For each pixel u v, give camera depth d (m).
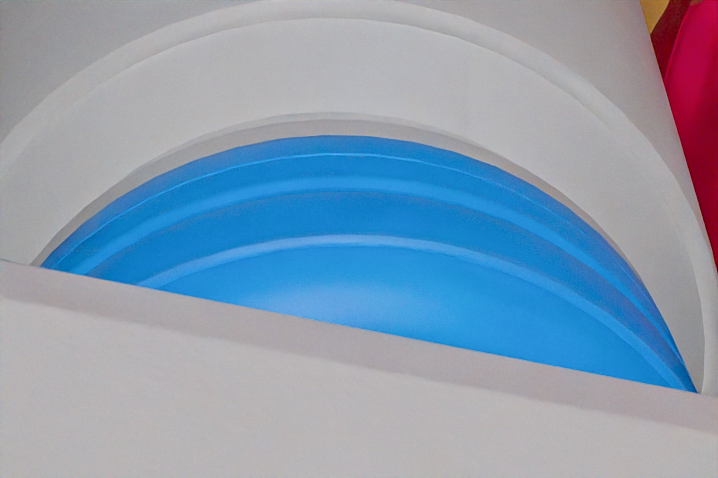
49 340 0.057
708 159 0.205
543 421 0.059
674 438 0.060
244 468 0.053
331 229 0.087
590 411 0.060
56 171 0.108
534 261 0.089
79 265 0.094
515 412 0.059
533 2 0.116
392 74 0.107
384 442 0.056
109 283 0.064
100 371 0.056
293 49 0.107
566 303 0.087
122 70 0.108
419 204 0.090
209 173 0.096
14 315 0.058
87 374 0.056
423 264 0.086
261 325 0.062
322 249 0.086
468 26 0.108
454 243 0.087
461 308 0.085
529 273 0.087
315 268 0.085
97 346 0.057
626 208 0.111
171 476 0.051
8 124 0.110
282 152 0.096
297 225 0.087
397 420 0.057
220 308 0.063
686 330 0.115
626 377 0.088
